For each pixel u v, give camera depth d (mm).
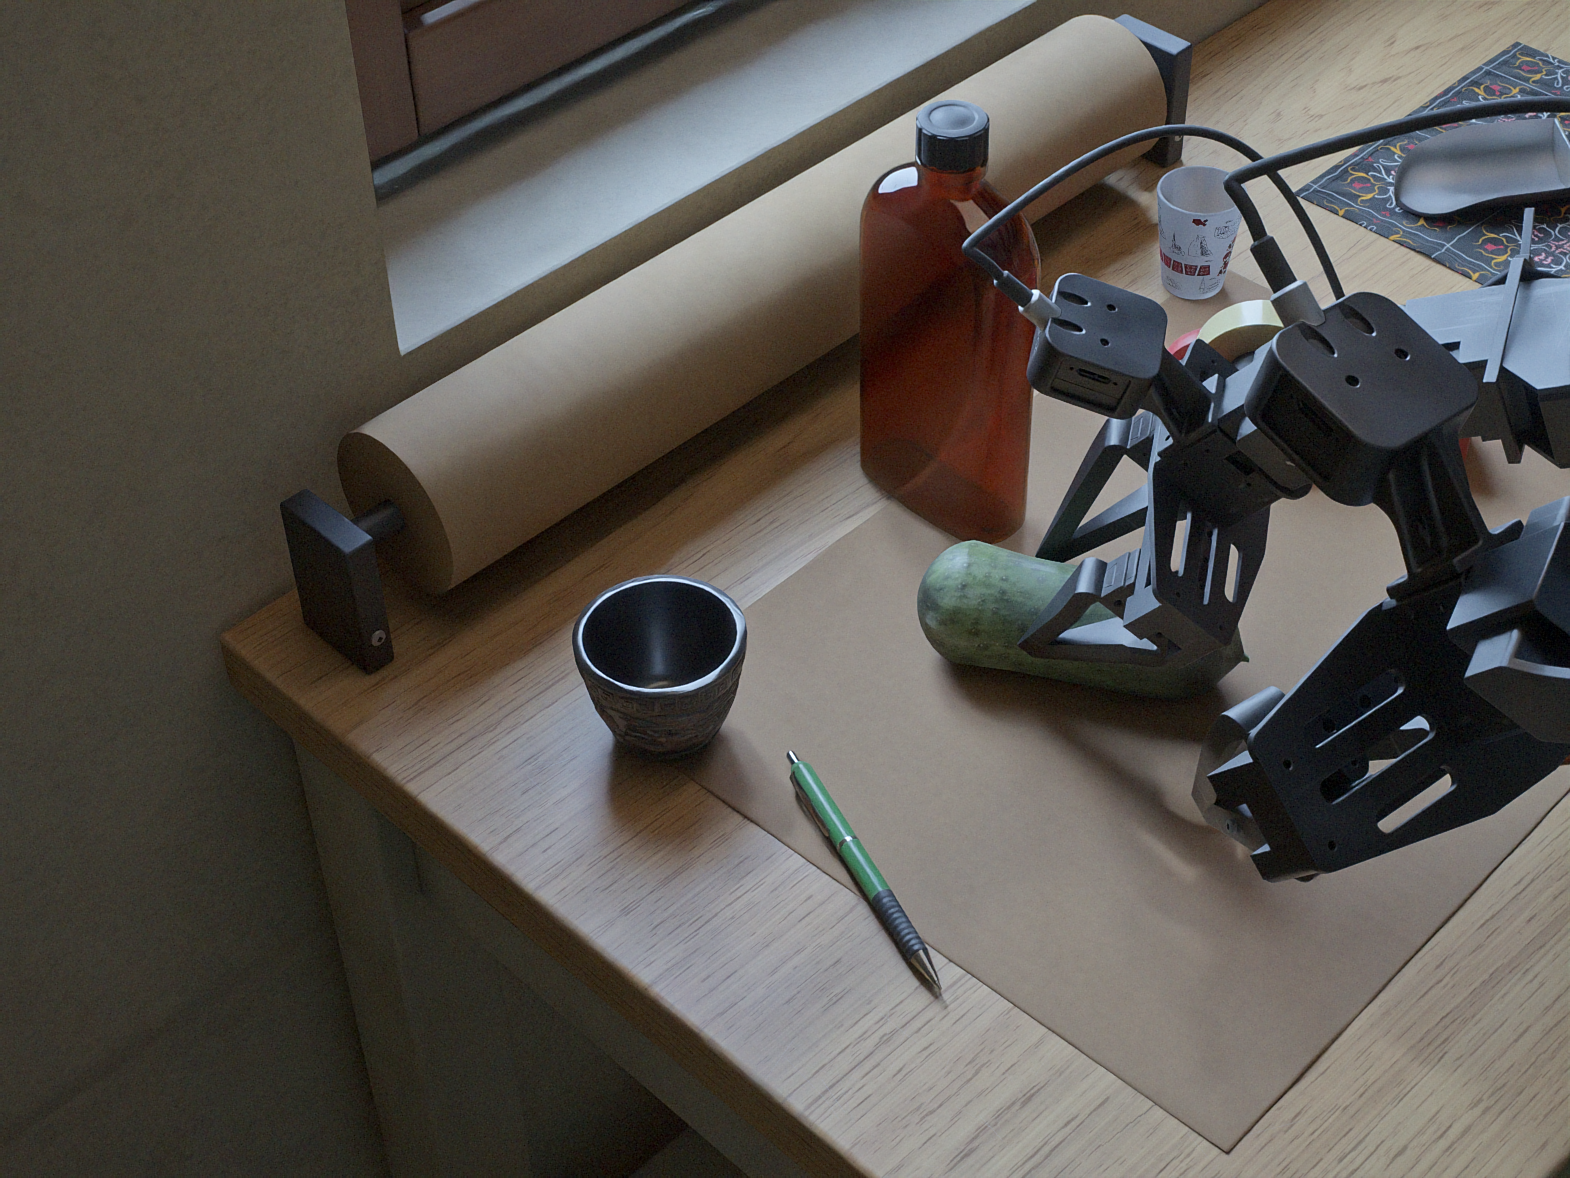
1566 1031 959
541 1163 1607
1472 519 654
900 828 1042
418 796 1063
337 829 1197
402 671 1118
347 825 1184
